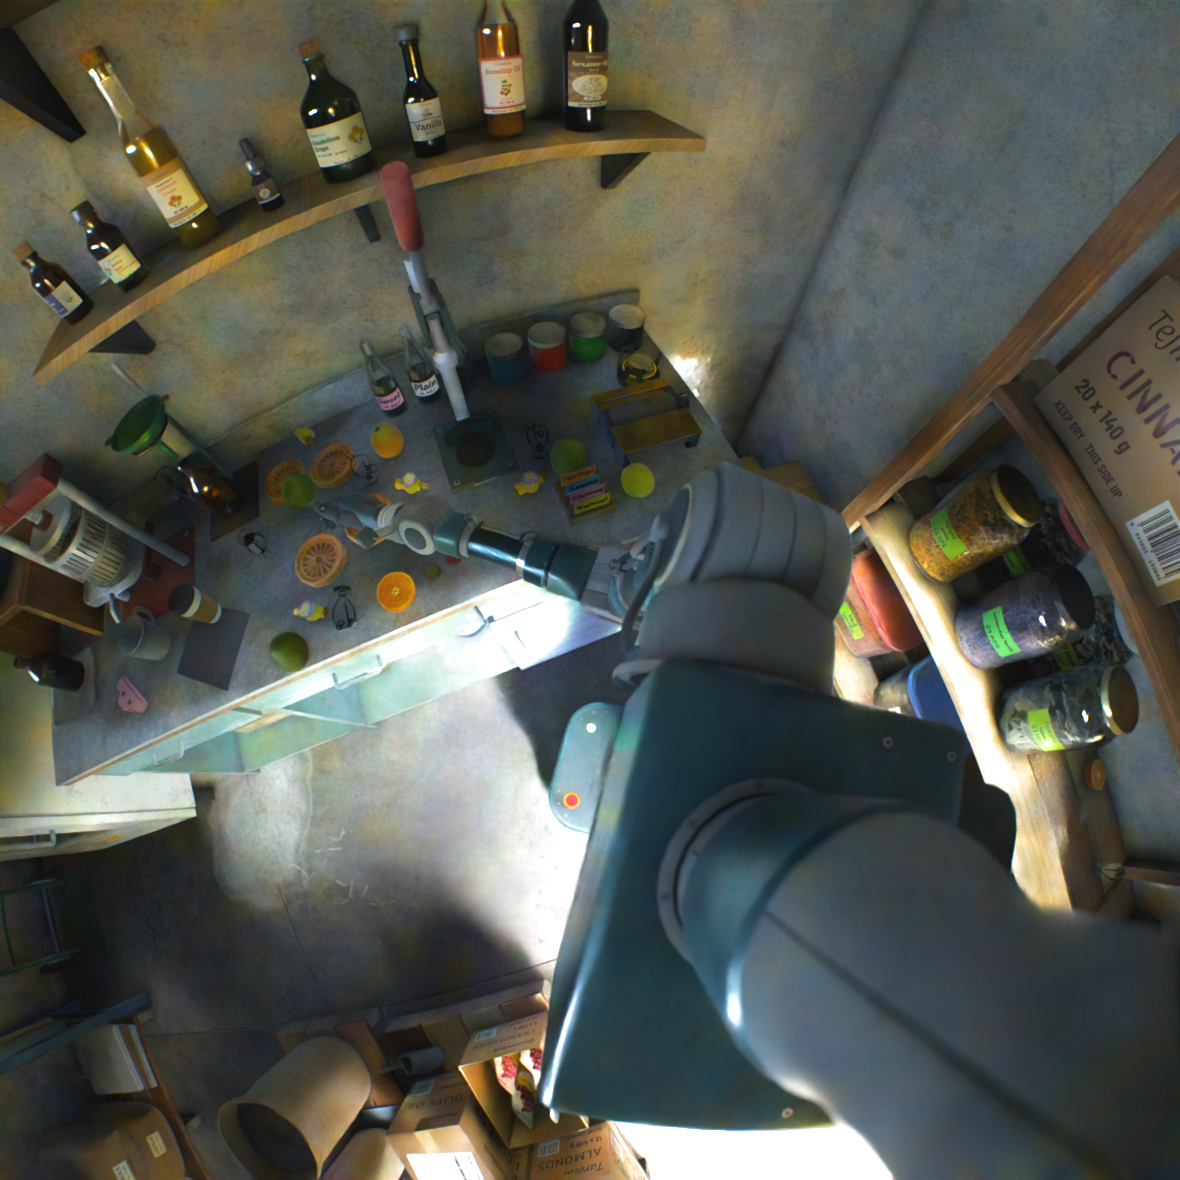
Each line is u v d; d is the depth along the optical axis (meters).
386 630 0.736
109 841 1.062
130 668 0.694
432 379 0.820
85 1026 0.750
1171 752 0.475
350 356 0.775
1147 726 0.527
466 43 0.324
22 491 0.371
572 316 0.904
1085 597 0.488
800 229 0.822
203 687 0.692
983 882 0.058
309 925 1.273
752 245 0.850
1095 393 0.325
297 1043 1.035
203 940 1.204
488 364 0.921
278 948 1.233
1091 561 0.597
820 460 1.340
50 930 1.063
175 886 1.259
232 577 0.759
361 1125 0.939
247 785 1.413
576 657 1.598
